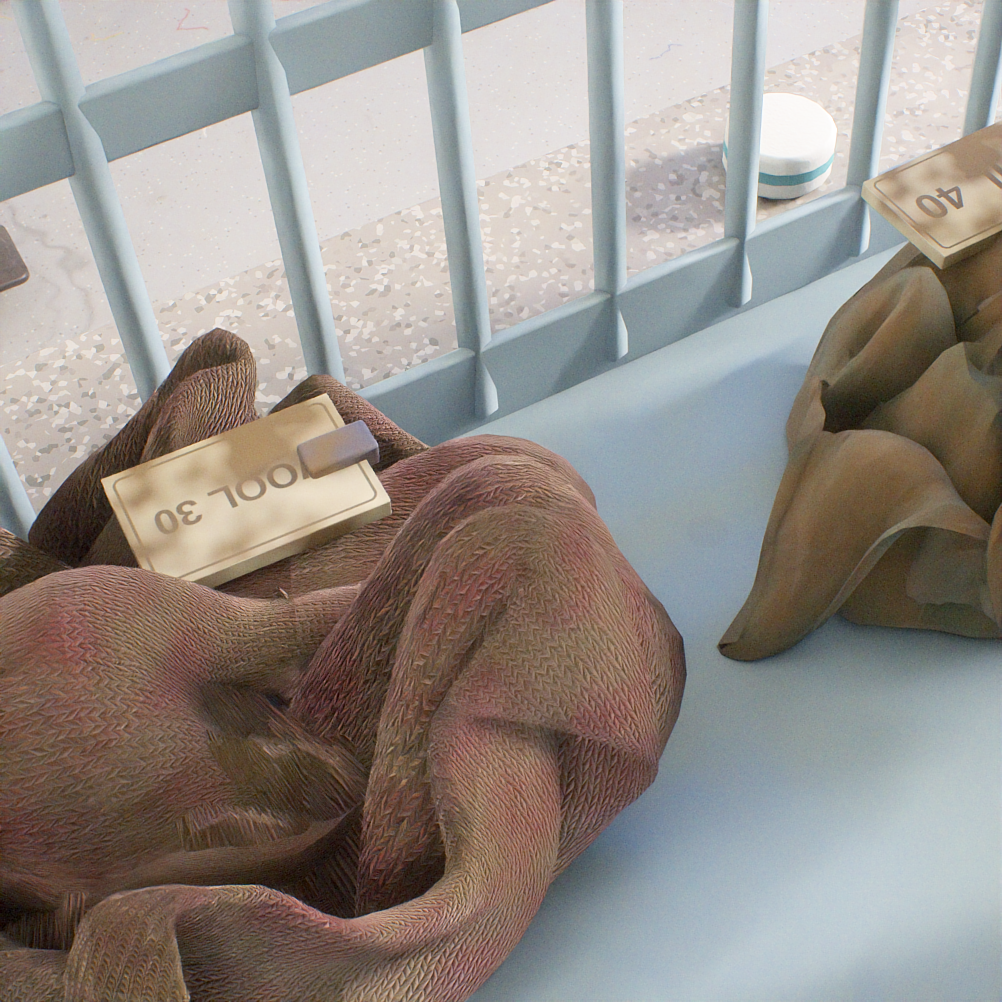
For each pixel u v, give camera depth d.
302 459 0.320
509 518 0.271
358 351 0.477
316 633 0.315
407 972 0.314
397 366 0.473
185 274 1.805
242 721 0.313
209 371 0.324
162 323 0.486
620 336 0.453
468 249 0.405
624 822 0.379
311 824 0.320
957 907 0.364
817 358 0.433
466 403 0.441
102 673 0.280
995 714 0.393
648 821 0.379
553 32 2.042
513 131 1.932
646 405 0.454
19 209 1.877
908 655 0.404
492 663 0.284
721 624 0.411
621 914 0.365
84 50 2.049
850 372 0.388
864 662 0.403
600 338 0.450
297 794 0.317
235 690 0.308
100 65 2.030
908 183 0.407
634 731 0.316
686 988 0.355
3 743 0.278
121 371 0.475
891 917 0.363
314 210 1.861
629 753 0.325
